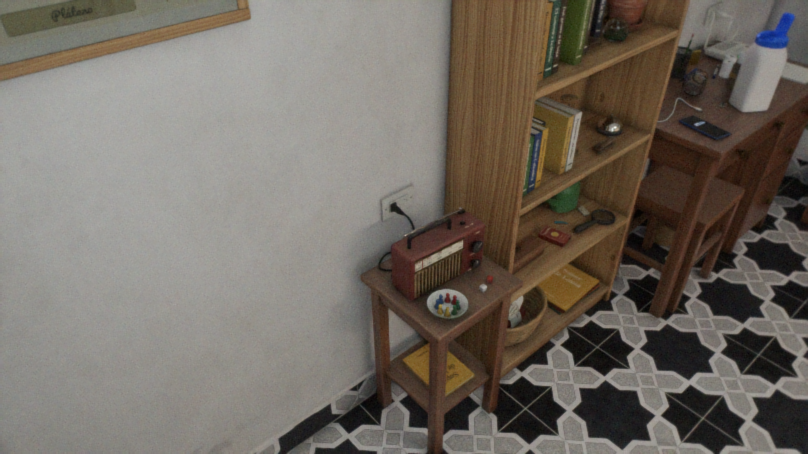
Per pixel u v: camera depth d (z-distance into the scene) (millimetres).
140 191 1151
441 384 1646
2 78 899
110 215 1133
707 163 1905
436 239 1555
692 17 2362
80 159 1049
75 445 1327
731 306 2368
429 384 1665
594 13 1657
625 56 1597
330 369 1835
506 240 1667
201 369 1475
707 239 2428
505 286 1628
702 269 2486
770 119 2008
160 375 1397
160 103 1098
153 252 1232
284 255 1484
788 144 2409
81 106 1010
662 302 2269
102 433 1362
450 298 1579
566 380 2088
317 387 1833
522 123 1441
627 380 2085
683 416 1965
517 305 2073
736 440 1893
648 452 1862
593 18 1666
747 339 2229
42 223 1056
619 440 1897
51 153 1013
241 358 1551
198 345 1432
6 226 1019
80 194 1077
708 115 2036
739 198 2242
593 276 2393
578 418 1964
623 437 1906
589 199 2238
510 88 1425
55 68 958
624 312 2348
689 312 2344
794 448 1868
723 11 2528
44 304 1128
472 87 1523
